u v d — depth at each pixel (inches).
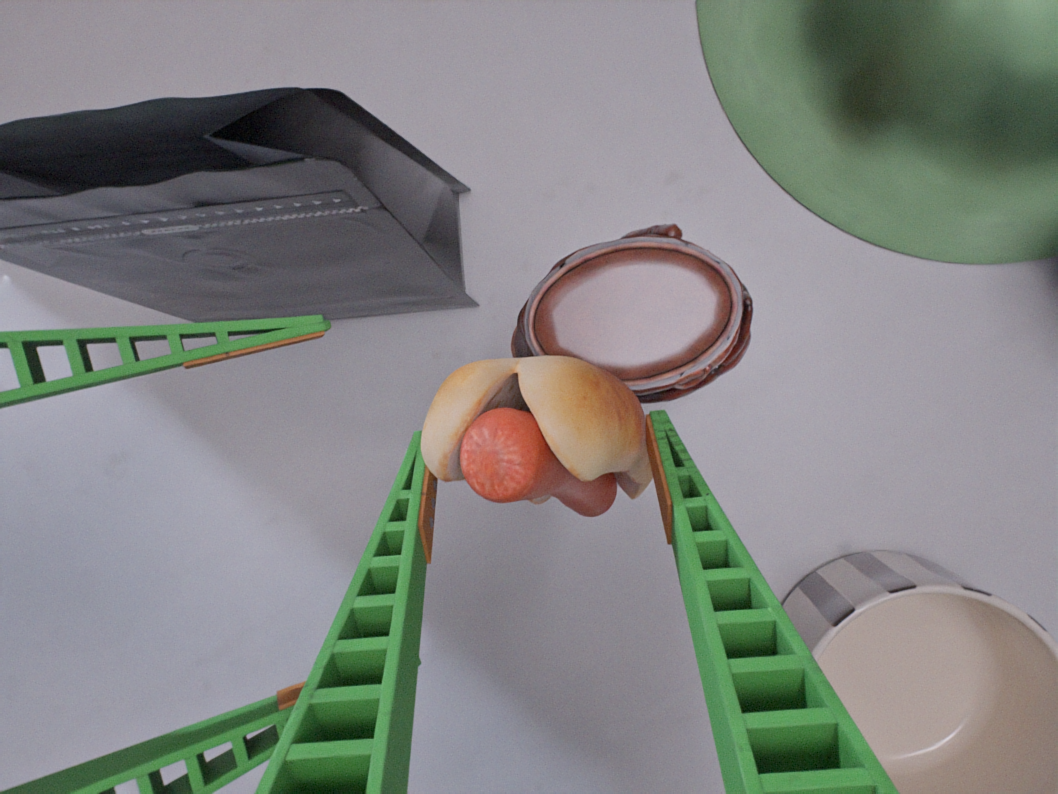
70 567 16.83
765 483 15.11
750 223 15.01
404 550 6.91
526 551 15.68
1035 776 12.62
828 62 11.87
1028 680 13.30
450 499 15.83
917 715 14.70
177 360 7.78
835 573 14.15
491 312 15.63
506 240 15.56
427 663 15.97
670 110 15.13
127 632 16.71
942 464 14.73
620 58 15.21
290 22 15.95
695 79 15.06
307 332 8.23
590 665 15.59
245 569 16.37
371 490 16.02
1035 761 12.77
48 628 16.92
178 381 16.43
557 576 15.62
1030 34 10.37
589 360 11.12
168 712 16.65
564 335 11.15
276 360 16.18
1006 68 10.65
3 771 17.14
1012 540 14.62
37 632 16.96
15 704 17.06
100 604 16.77
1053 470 14.51
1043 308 14.45
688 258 10.93
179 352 7.79
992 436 14.61
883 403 14.82
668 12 15.09
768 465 15.09
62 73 16.55
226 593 16.43
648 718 15.49
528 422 6.89
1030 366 14.50
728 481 15.19
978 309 14.58
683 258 10.93
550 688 15.70
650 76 15.16
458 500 15.81
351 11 15.80
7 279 16.82
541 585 15.66
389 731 5.49
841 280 14.85
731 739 5.23
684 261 10.93
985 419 14.62
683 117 15.11
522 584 15.71
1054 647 11.99
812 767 5.52
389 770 5.38
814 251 14.89
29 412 16.84
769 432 15.08
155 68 16.31
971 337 14.61
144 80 16.35
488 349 15.66
